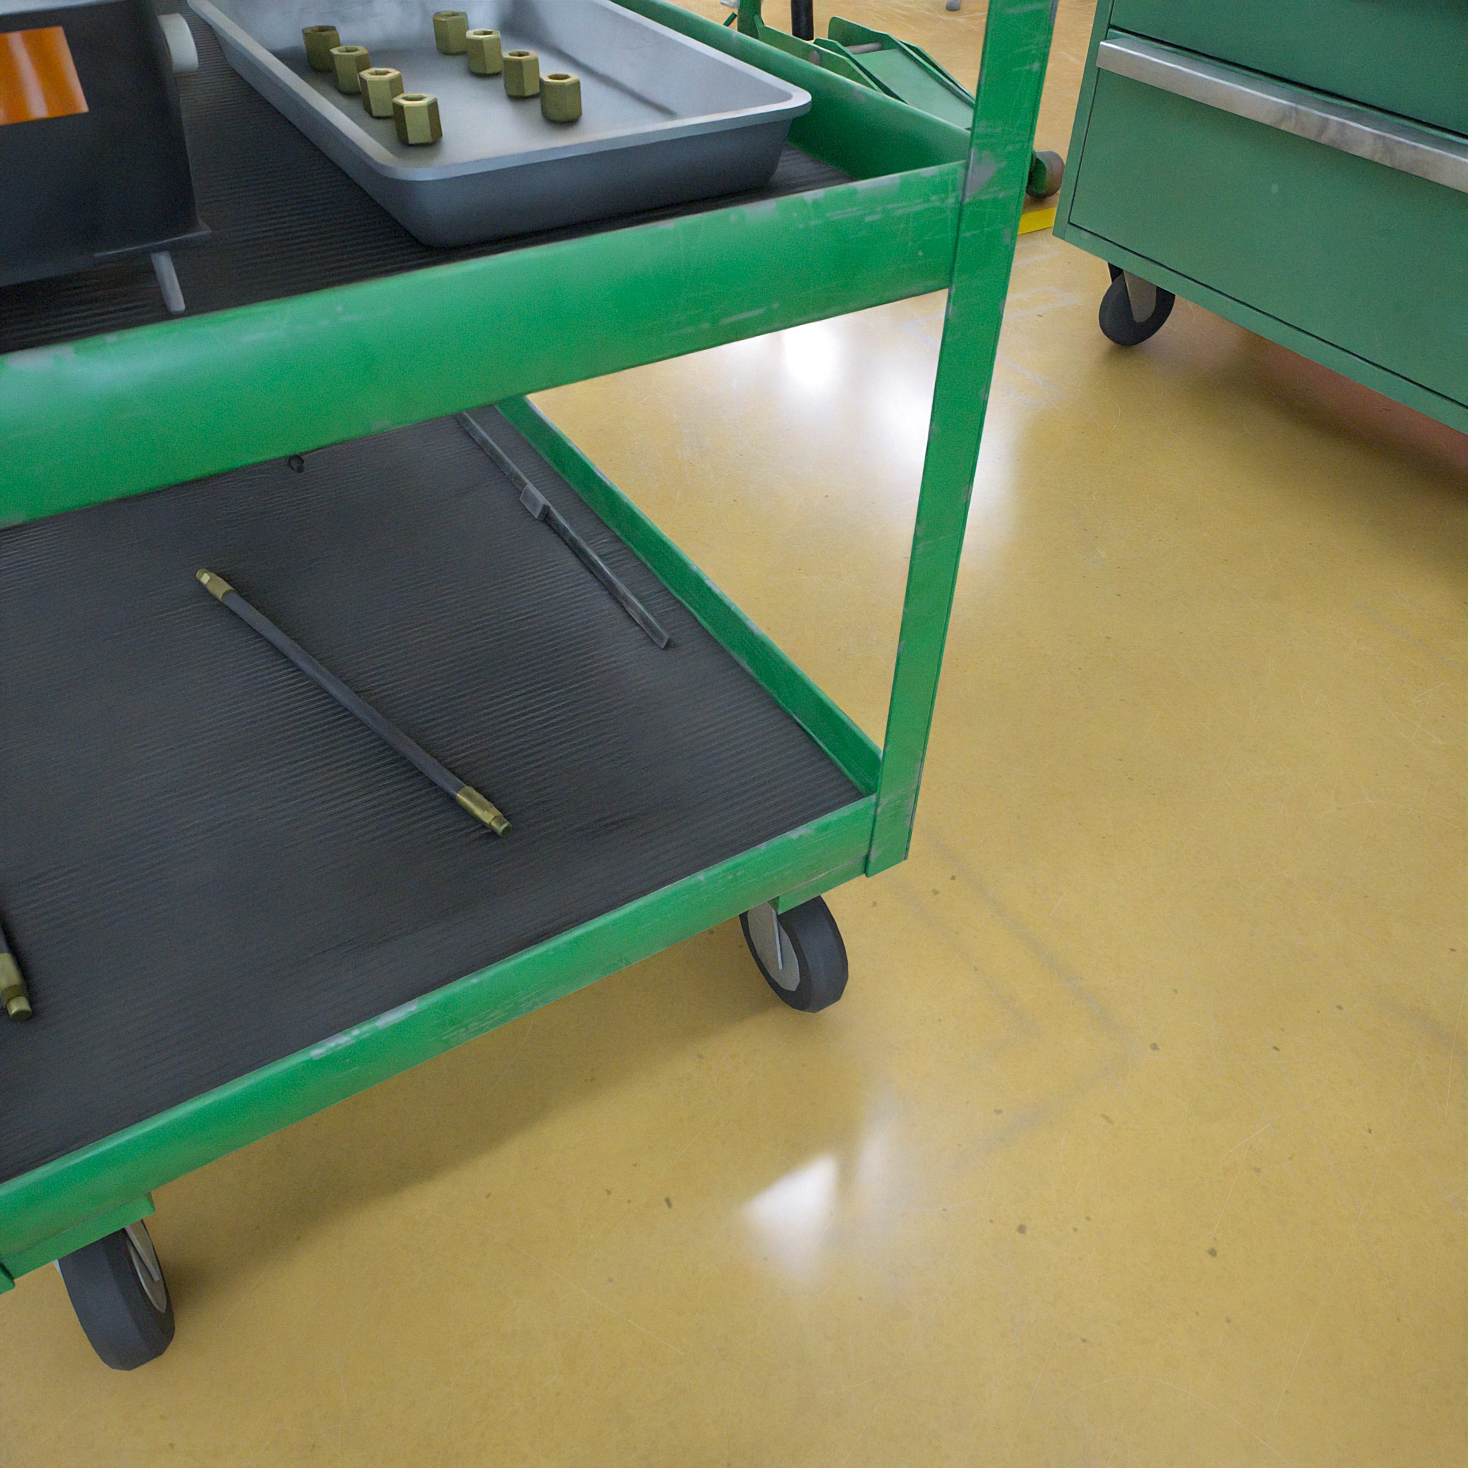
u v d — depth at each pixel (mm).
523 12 663
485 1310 658
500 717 754
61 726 742
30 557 872
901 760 646
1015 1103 755
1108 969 831
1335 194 1150
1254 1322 660
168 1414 618
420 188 428
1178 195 1299
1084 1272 678
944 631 596
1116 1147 734
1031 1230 696
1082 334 1573
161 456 346
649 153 463
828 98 522
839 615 1122
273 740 735
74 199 363
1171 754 991
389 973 611
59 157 354
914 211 434
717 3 2886
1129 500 1277
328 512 922
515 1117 743
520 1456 606
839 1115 747
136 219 376
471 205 441
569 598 846
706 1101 753
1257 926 861
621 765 724
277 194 494
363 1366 636
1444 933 859
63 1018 589
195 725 744
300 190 498
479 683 777
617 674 786
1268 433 1388
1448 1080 772
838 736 720
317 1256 678
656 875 661
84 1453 604
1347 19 1084
